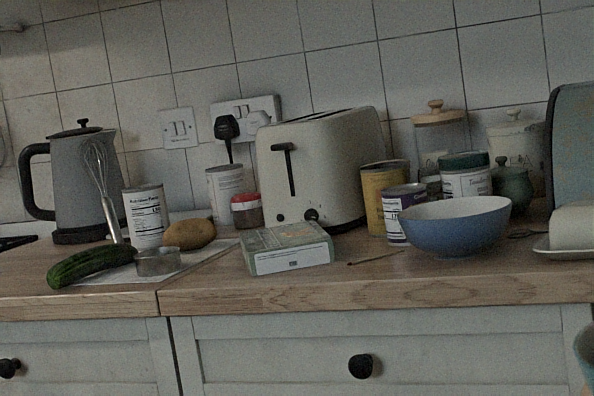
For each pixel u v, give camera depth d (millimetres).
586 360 744
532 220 1433
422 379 1243
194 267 1475
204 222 1594
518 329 1169
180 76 1972
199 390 1380
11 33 2125
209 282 1351
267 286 1278
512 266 1174
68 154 1882
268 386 1331
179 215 1940
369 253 1379
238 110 1895
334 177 1547
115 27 2012
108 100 2055
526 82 1690
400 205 1379
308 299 1256
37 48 2104
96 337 1438
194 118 1977
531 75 1684
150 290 1360
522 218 1459
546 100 1682
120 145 2065
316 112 1765
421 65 1761
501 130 1599
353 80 1820
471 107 1738
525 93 1694
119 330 1418
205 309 1325
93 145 1883
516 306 1164
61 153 1887
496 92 1715
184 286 1351
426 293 1187
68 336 1460
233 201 1759
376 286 1213
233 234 1720
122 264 1557
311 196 1554
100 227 1890
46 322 1472
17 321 1496
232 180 1823
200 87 1958
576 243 1155
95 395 1461
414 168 1805
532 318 1159
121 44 2014
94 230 1888
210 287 1319
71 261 1467
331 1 1808
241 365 1352
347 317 1261
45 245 1938
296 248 1345
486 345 1198
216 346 1363
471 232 1209
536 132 1596
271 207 1593
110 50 2028
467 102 1739
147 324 1395
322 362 1298
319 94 1854
